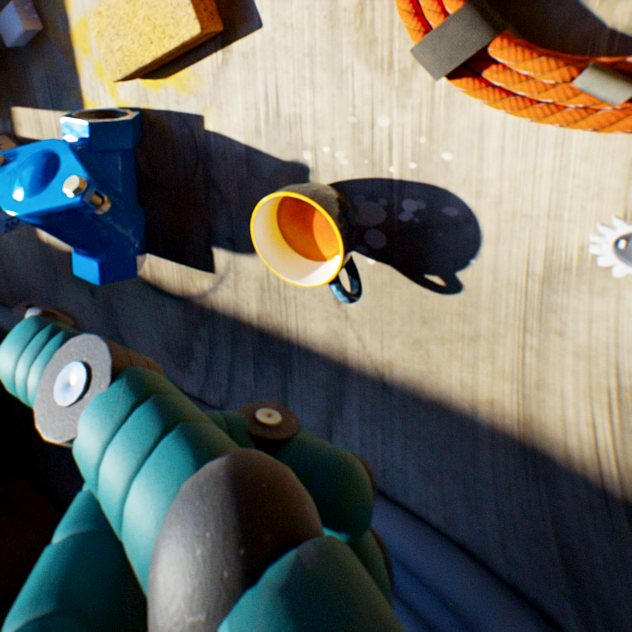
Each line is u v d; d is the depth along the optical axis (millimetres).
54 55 477
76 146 379
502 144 266
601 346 267
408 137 294
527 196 266
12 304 678
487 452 321
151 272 478
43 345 77
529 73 225
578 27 235
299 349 391
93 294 550
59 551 60
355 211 328
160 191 440
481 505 334
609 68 215
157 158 430
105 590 57
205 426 59
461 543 351
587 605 317
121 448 58
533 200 265
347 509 76
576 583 316
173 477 53
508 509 324
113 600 57
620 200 244
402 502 371
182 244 441
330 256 317
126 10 365
